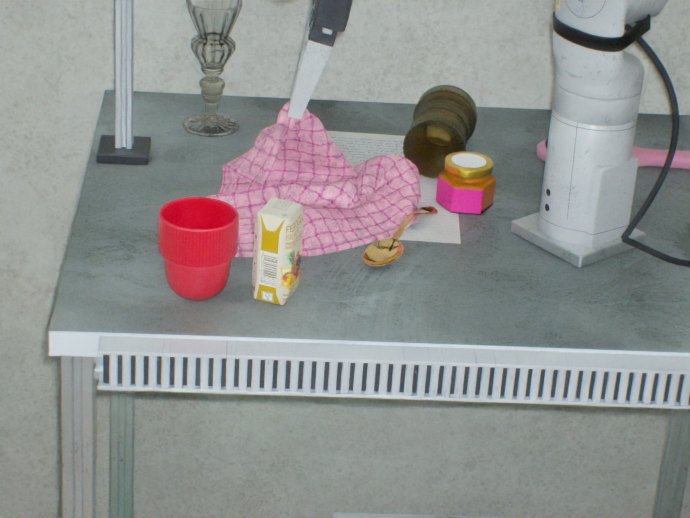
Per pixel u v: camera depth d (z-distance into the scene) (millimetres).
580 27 1804
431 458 2629
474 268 1869
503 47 2331
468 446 2621
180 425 2588
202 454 2612
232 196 1933
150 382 1689
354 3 2296
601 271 1882
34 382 2546
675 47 2339
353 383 1703
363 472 2636
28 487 2629
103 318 1720
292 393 1700
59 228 2433
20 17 2291
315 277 1827
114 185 1999
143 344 1686
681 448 2509
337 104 2265
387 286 1819
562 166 1876
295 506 2661
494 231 1955
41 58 2318
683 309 1816
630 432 2618
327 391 1706
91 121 2361
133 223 1914
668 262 1913
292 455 2618
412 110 2263
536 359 1709
